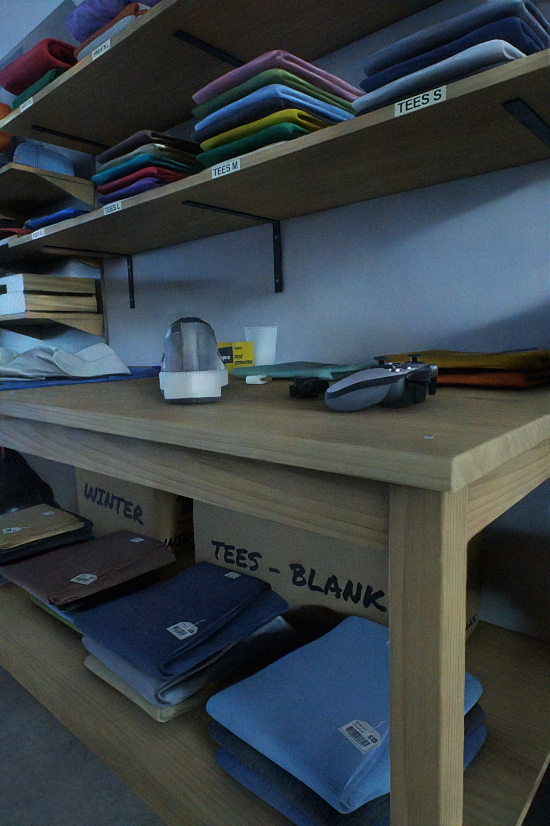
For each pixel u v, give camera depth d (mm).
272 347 1324
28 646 1055
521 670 932
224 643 877
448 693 397
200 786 710
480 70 682
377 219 1169
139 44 1136
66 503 2351
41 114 1463
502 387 737
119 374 1134
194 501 1276
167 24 1068
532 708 837
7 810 957
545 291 963
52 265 2140
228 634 892
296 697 732
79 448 731
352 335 1249
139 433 557
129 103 1413
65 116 1480
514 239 987
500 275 1011
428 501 376
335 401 534
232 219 1320
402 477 354
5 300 1836
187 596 1006
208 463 550
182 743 787
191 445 501
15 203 2071
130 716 848
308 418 508
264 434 436
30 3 2038
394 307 1168
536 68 614
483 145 855
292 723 680
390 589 407
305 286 1324
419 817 415
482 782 702
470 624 1038
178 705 842
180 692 816
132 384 1007
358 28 1103
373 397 527
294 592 1089
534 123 761
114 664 881
